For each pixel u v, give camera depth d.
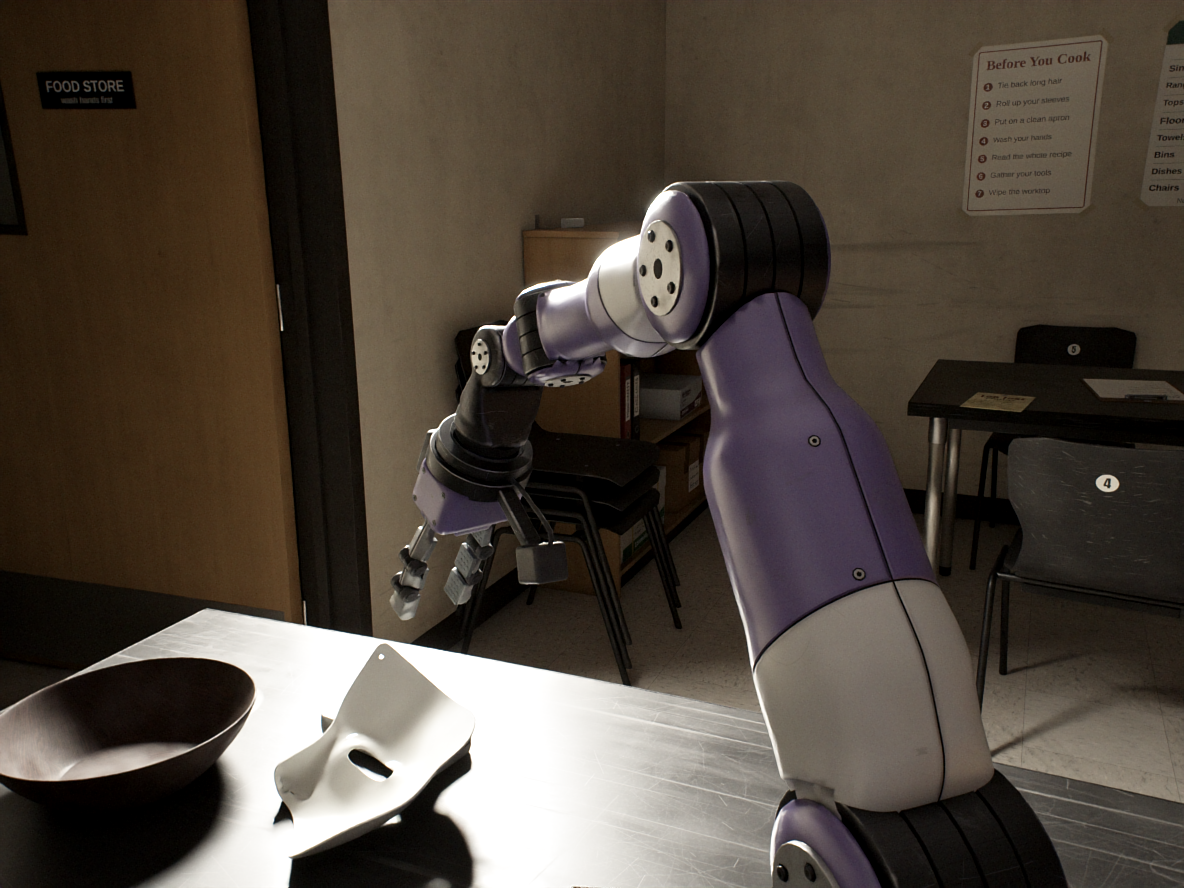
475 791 0.760
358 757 0.807
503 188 3.096
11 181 2.598
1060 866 0.324
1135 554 2.211
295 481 2.576
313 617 2.652
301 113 2.328
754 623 0.353
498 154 3.052
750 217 0.380
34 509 2.839
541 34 3.238
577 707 0.877
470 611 2.899
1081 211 3.790
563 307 0.533
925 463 4.199
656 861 0.683
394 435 2.678
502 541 3.286
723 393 0.379
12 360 2.742
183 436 2.602
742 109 4.168
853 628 0.329
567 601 3.360
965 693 0.334
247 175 2.359
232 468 2.570
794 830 0.339
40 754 0.792
